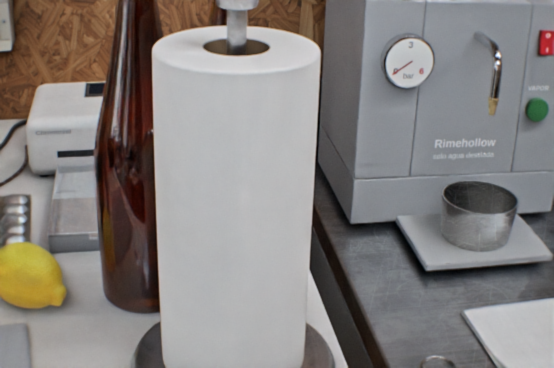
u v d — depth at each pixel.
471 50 0.839
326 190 0.995
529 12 0.831
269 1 1.037
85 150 0.871
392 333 0.736
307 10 1.050
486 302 0.784
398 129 0.864
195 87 0.468
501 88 0.863
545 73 0.864
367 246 0.877
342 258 0.853
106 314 0.662
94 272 0.718
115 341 0.630
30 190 0.858
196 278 0.521
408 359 0.702
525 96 0.872
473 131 0.879
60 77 1.033
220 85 0.463
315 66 0.491
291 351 0.563
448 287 0.807
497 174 0.908
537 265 0.848
